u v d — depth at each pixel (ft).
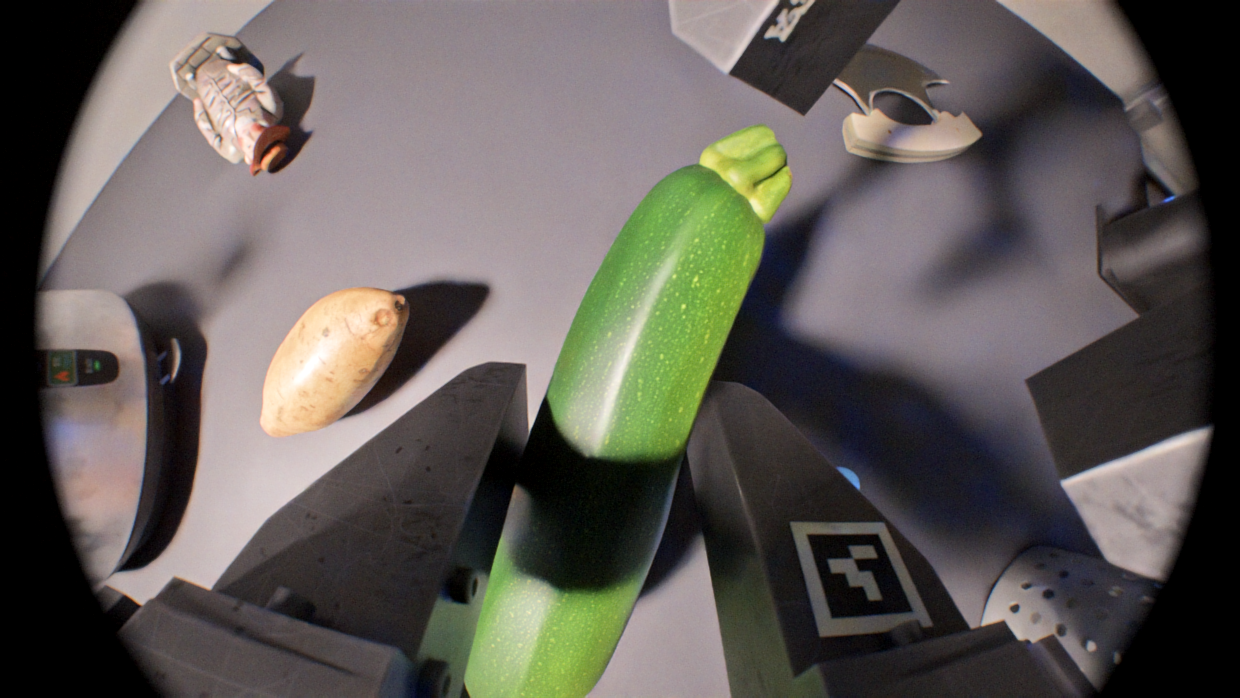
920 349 0.599
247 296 0.608
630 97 0.703
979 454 0.557
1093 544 0.505
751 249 0.248
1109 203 0.708
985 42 0.833
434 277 0.617
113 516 0.375
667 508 0.286
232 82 0.567
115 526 0.378
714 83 0.717
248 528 0.509
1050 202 0.691
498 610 0.266
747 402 0.295
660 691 0.475
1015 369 0.592
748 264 0.250
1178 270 0.495
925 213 0.662
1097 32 1.790
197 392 0.562
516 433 0.288
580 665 0.261
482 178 0.659
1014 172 0.705
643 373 0.247
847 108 0.716
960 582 0.504
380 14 0.796
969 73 0.784
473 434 0.227
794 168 0.672
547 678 0.252
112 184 0.692
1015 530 0.521
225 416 0.554
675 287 0.240
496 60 0.732
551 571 0.254
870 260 0.634
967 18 0.859
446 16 0.780
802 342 0.600
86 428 0.354
